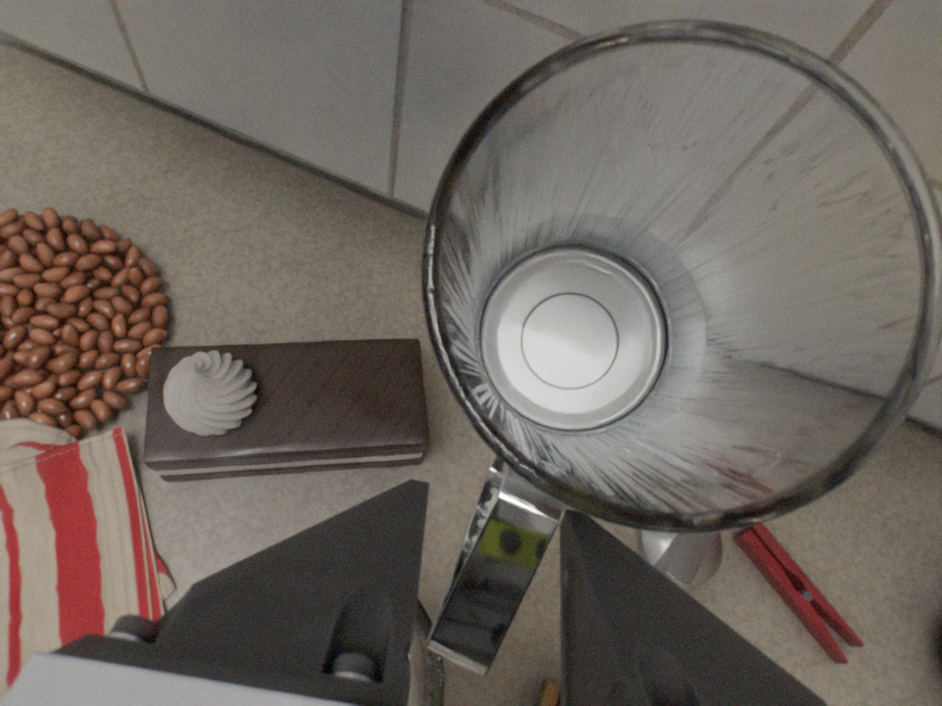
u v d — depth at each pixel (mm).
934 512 382
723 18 239
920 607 360
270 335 363
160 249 373
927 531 377
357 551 114
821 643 342
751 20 236
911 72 231
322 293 377
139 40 366
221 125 405
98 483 314
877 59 232
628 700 95
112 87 410
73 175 382
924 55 225
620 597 117
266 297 371
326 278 381
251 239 383
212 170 396
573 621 128
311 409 309
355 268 386
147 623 88
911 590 363
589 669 111
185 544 318
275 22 318
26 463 298
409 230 401
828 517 372
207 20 334
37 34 396
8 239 362
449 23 283
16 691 75
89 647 82
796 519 368
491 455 356
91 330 340
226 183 394
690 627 113
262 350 317
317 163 402
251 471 324
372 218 400
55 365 324
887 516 377
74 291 339
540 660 322
